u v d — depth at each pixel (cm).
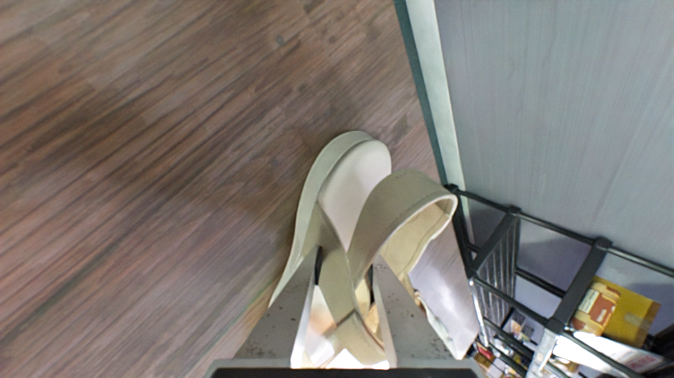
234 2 13.7
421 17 117.6
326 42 17.6
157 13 12.0
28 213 11.7
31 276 12.6
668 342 160.0
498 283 201.2
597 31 82.5
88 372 15.6
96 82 11.6
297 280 14.0
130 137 13.0
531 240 187.3
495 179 165.3
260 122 16.7
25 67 10.3
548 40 92.8
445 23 113.4
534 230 176.5
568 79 97.4
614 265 150.7
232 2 13.6
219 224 17.4
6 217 11.4
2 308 12.3
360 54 19.6
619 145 102.3
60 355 14.4
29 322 13.1
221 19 13.6
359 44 19.3
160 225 15.2
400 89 23.6
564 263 180.9
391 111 23.9
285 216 20.6
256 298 21.7
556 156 124.1
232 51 14.4
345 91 20.0
